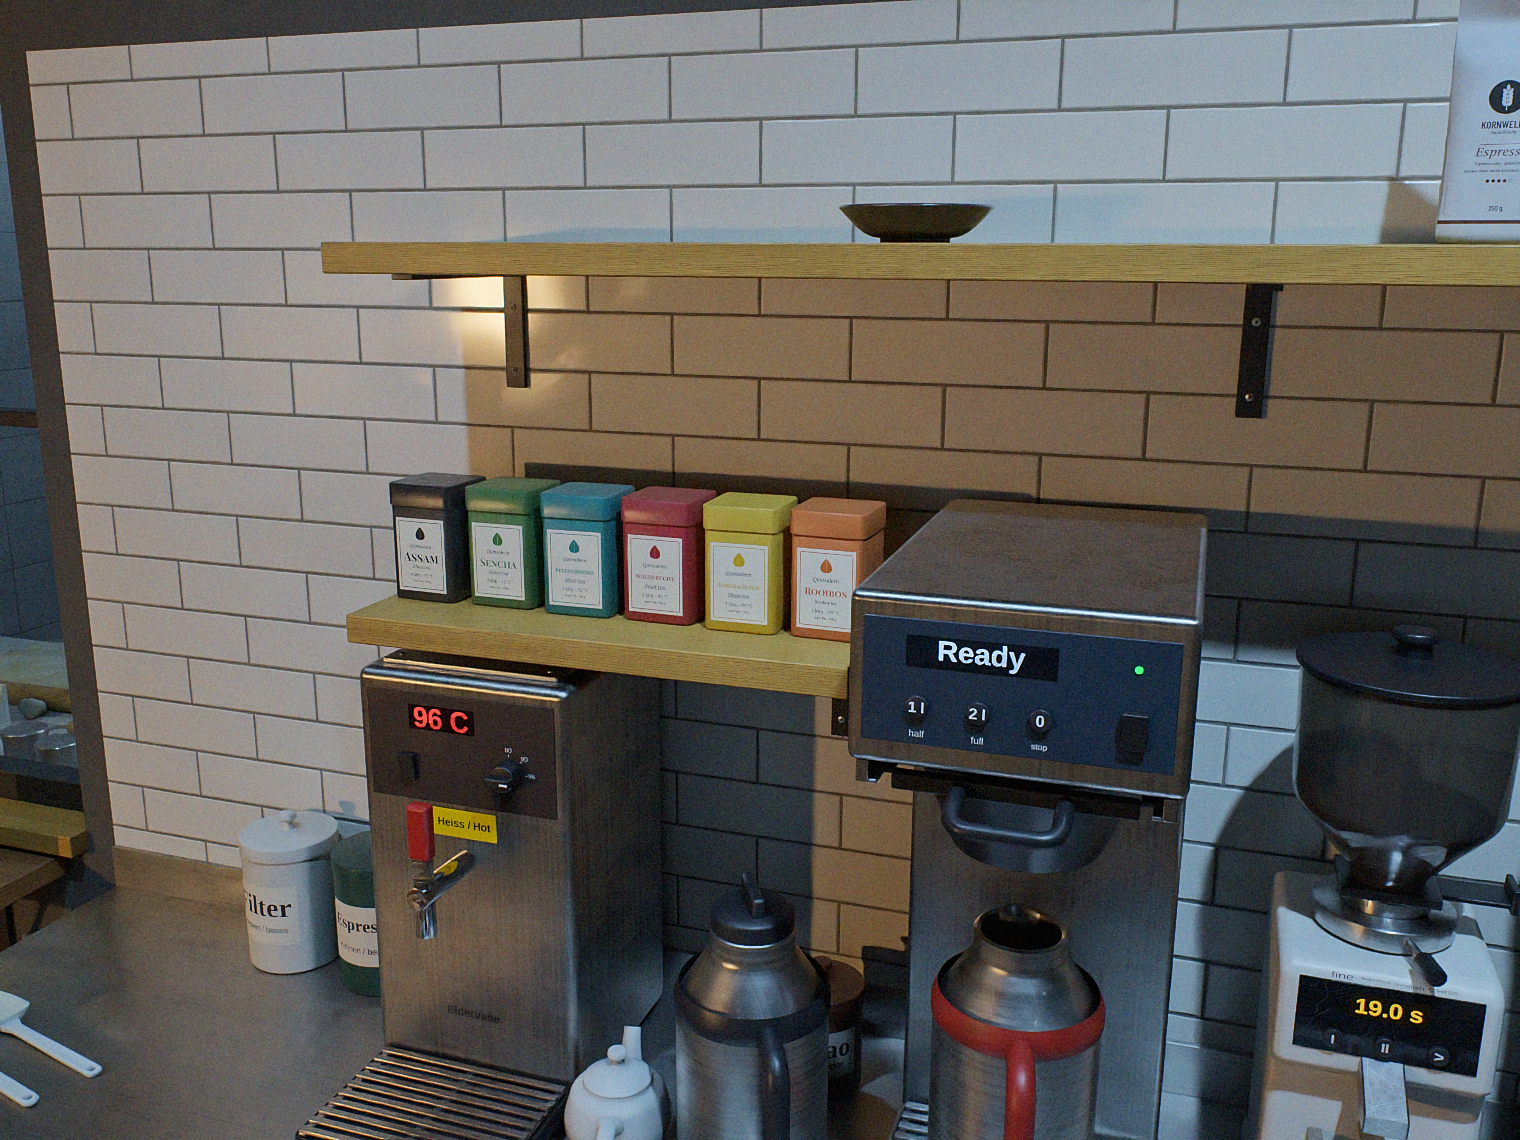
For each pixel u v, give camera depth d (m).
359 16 1.488
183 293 1.637
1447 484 1.222
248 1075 1.452
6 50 1.656
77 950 1.709
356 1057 1.486
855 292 1.364
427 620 1.331
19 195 1.697
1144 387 1.291
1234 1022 1.398
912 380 1.364
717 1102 1.194
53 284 1.700
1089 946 1.249
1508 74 1.016
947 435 1.364
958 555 1.089
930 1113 1.164
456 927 1.377
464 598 1.411
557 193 1.447
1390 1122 1.051
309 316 1.584
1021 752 0.963
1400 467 1.232
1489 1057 1.070
